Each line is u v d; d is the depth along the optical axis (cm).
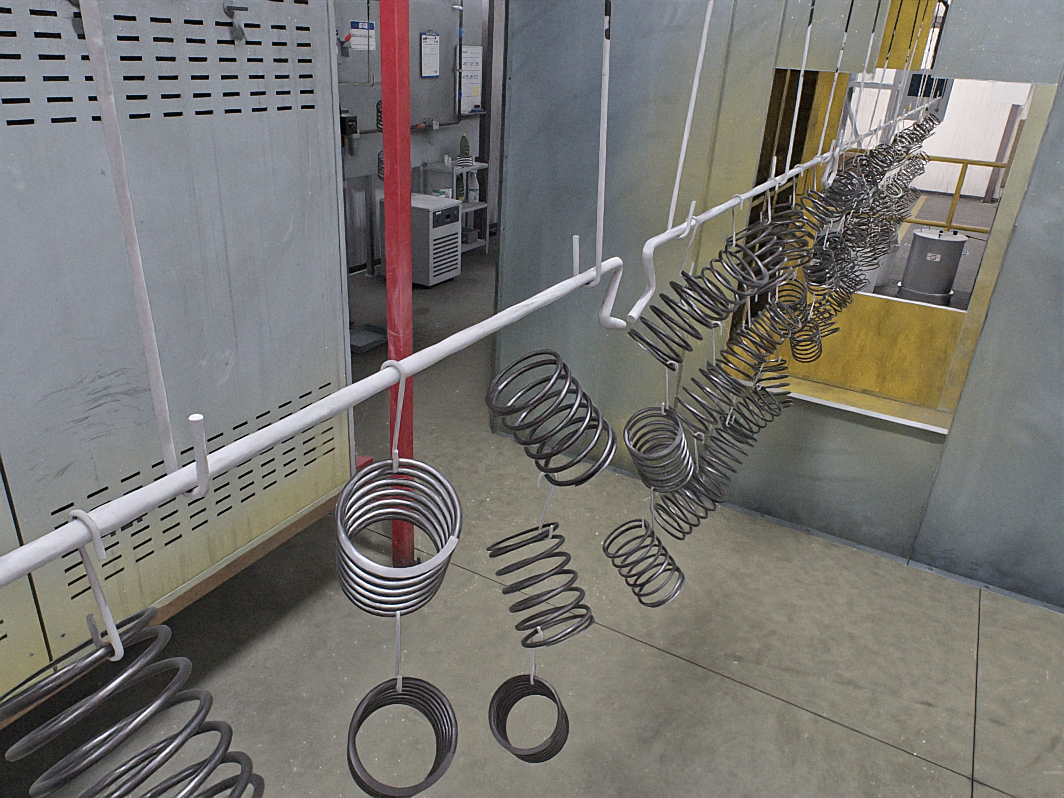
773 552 302.9
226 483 194.7
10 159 132.9
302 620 254.0
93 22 27.8
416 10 579.5
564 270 334.7
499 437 377.3
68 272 146.3
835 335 449.3
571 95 306.7
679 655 248.8
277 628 250.1
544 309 346.3
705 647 252.8
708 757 213.8
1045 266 249.0
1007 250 252.6
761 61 269.2
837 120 411.5
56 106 137.2
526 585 75.9
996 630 268.7
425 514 57.0
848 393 449.7
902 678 245.3
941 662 252.8
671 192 300.2
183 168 161.9
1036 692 243.3
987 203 1090.3
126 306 158.3
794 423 307.3
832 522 313.6
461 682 233.4
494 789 201.1
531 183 328.4
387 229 220.9
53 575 159.2
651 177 302.0
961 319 414.8
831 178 179.0
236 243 178.5
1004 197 387.1
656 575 111.6
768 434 314.2
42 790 33.5
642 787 204.1
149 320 33.0
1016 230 249.6
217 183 170.1
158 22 150.2
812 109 406.0
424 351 50.4
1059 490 269.0
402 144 210.6
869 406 434.5
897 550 304.2
